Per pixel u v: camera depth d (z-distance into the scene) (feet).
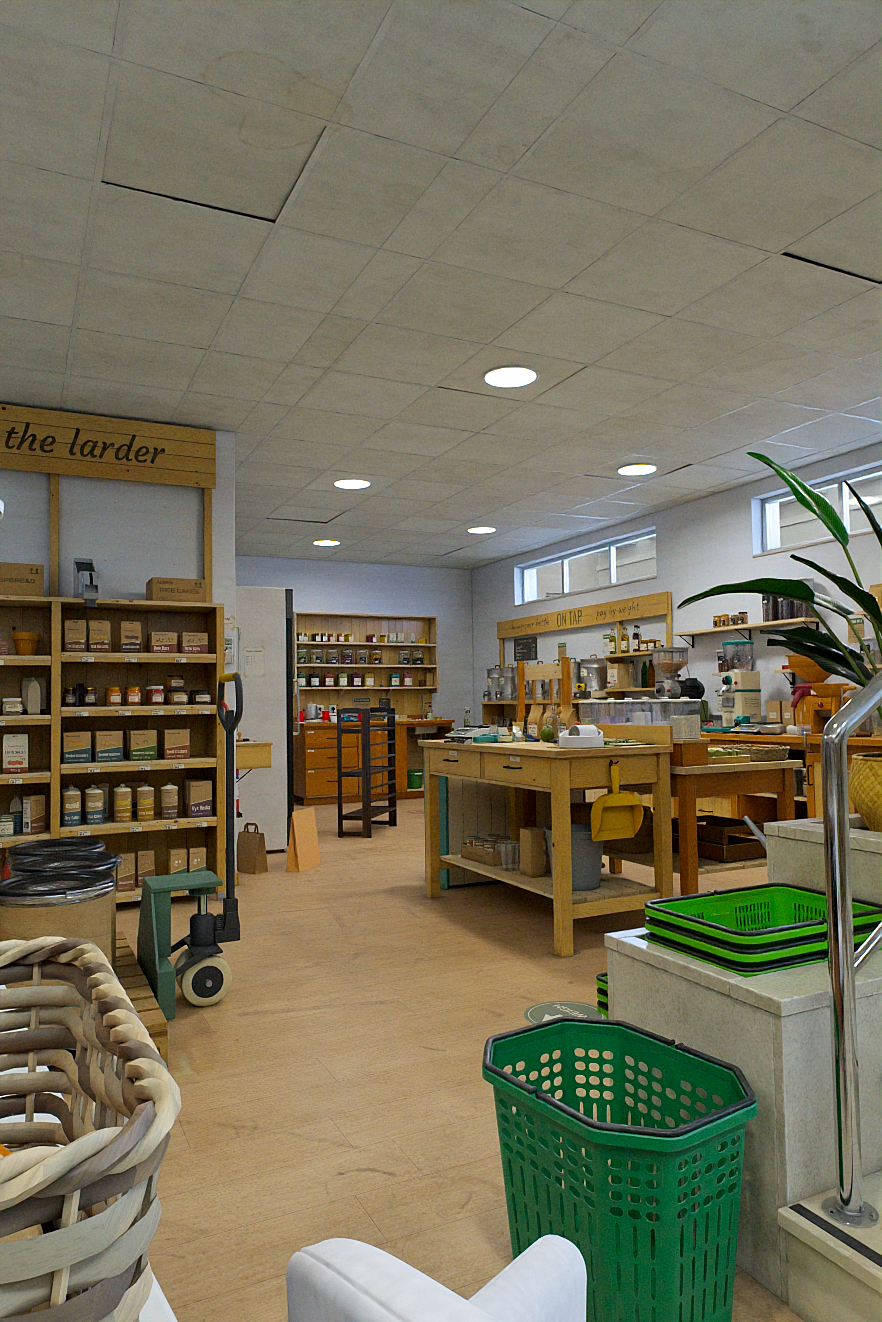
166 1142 0.897
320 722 31.448
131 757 15.528
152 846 16.554
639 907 12.795
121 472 16.578
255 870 18.477
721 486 22.932
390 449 19.148
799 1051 5.205
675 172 9.262
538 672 16.870
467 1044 9.072
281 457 19.630
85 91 7.910
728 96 8.100
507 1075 5.256
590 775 12.520
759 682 21.225
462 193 9.582
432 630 35.035
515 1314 2.203
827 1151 5.268
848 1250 4.665
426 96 8.045
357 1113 7.576
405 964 11.899
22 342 13.285
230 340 13.330
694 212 10.029
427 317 12.644
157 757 16.588
